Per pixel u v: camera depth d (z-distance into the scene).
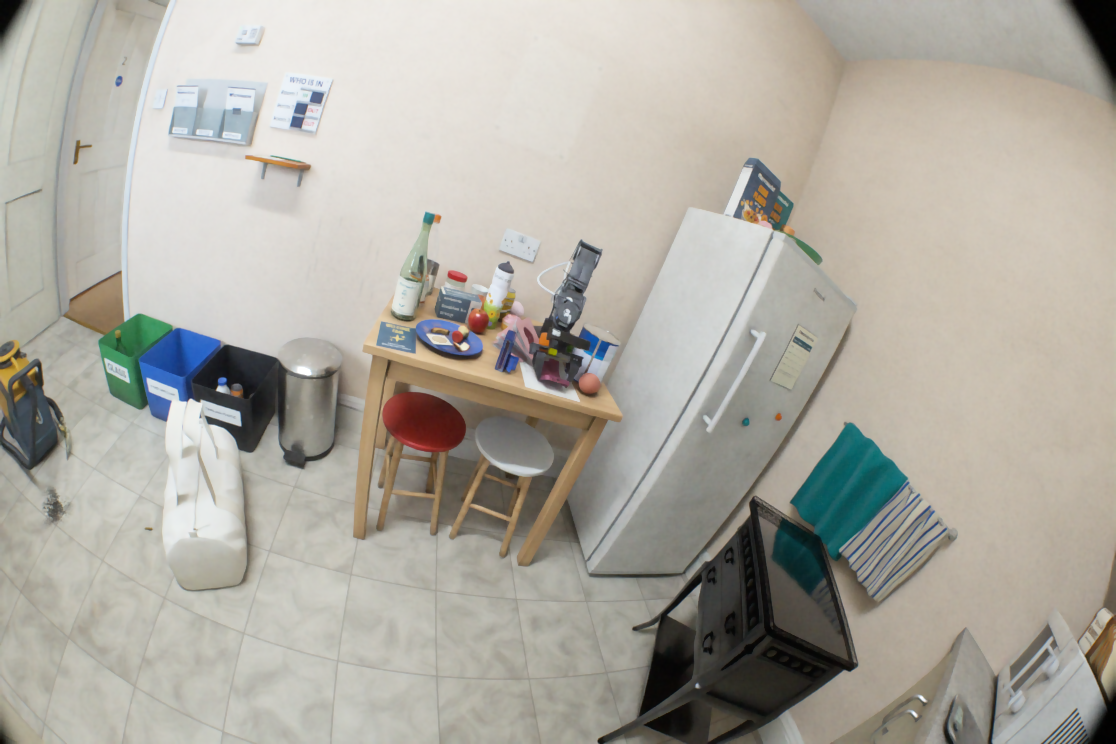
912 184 0.844
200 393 0.993
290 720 0.559
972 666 0.289
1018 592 0.294
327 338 1.387
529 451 1.278
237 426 1.108
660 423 1.264
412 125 1.077
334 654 0.788
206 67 0.680
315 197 1.112
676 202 1.393
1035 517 0.313
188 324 1.167
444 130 1.112
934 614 0.558
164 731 0.290
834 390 1.186
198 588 0.665
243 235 1.088
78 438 0.617
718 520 1.451
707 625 0.821
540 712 0.891
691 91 1.160
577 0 0.926
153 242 0.935
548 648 1.109
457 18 0.902
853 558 0.881
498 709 0.859
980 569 0.458
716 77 1.132
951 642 0.457
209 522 0.686
